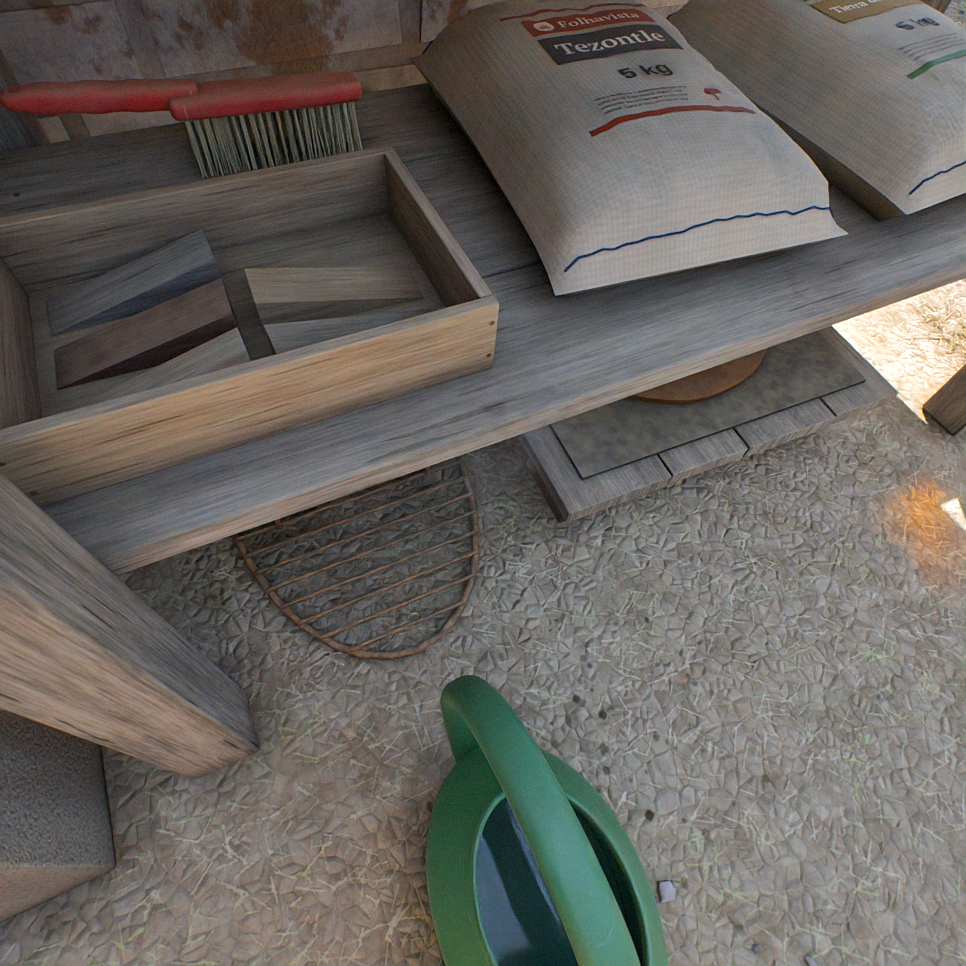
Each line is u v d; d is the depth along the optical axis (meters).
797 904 0.526
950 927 0.524
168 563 0.662
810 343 0.737
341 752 0.570
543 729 0.592
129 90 0.489
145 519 0.359
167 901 0.501
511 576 0.678
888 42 0.561
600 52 0.513
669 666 0.634
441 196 0.553
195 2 0.625
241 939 0.491
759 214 0.469
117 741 0.400
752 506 0.749
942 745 0.606
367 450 0.395
